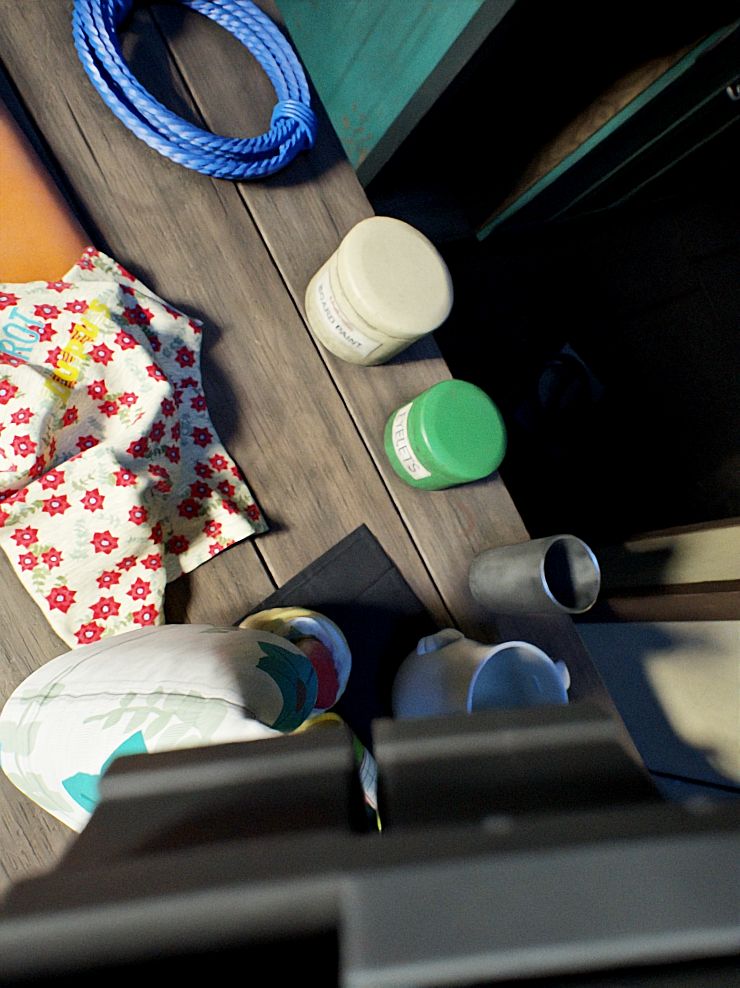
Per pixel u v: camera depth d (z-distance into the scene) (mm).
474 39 855
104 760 238
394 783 61
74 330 373
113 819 59
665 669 704
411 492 518
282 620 394
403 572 496
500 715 68
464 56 874
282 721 284
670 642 683
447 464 468
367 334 469
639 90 1251
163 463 390
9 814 335
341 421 496
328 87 1082
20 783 270
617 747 64
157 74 476
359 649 460
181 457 417
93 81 435
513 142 1480
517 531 572
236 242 481
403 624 484
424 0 891
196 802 60
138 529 365
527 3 814
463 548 534
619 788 58
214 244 470
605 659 765
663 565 760
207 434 431
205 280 460
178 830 57
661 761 766
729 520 814
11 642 350
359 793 87
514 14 823
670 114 1392
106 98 435
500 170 1531
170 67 483
